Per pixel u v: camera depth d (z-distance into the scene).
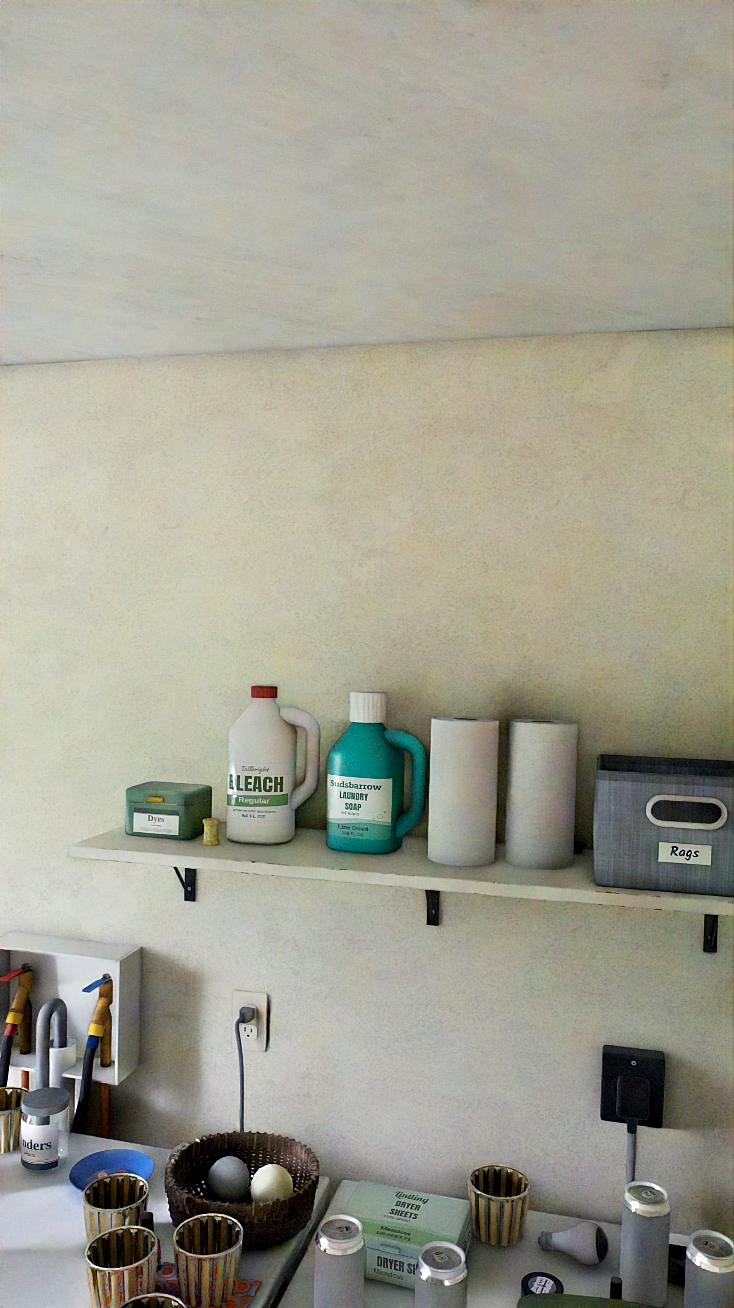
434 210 1.179
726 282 1.379
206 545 1.798
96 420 1.852
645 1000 1.612
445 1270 1.147
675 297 1.444
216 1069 1.807
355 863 1.479
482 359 1.666
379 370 1.712
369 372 1.716
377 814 1.535
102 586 1.853
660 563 1.597
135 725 1.839
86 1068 1.758
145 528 1.829
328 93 0.932
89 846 1.547
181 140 1.027
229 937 1.797
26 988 1.856
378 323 1.600
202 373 1.796
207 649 1.800
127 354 1.808
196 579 1.804
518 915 1.663
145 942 1.840
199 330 1.659
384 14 0.811
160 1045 1.836
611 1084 1.587
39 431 1.883
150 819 1.625
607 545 1.618
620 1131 1.625
